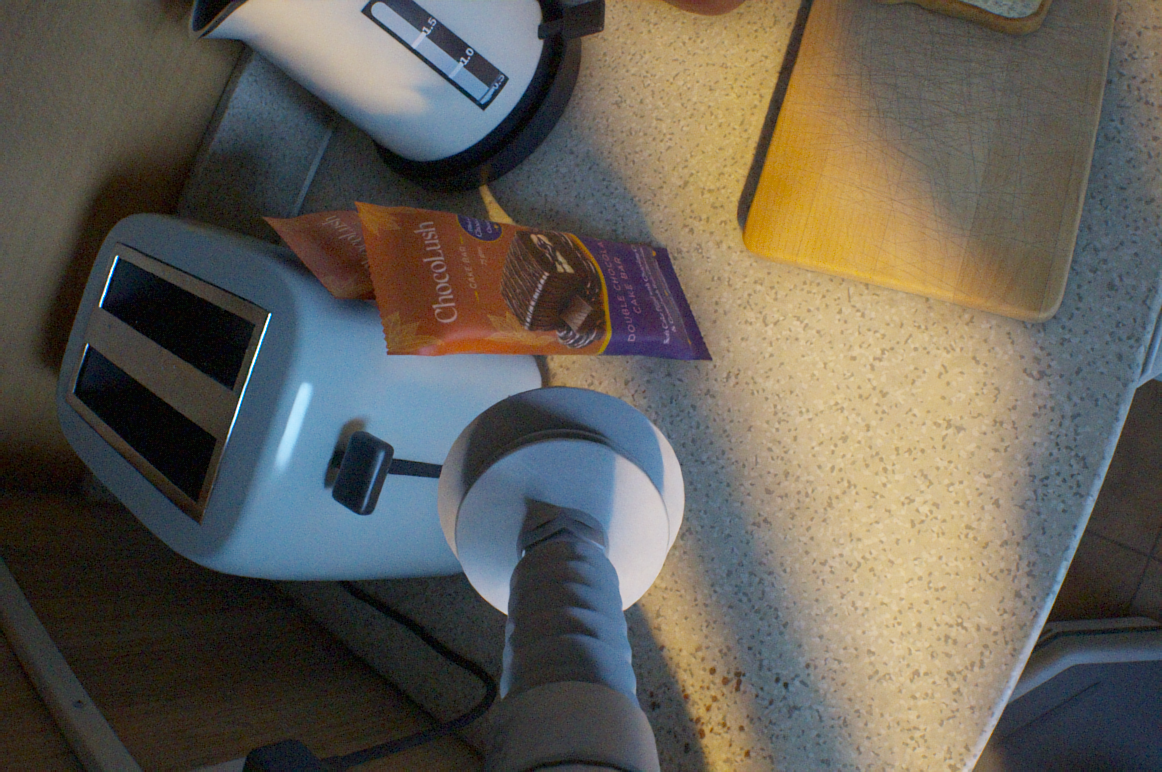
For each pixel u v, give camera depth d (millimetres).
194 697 376
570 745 63
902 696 333
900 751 328
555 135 496
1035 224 327
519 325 323
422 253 312
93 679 347
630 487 117
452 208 529
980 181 343
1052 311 318
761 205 399
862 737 338
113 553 488
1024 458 327
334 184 600
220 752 342
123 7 454
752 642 374
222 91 543
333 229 338
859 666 346
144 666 381
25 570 410
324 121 609
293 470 309
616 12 491
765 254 394
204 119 540
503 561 118
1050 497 317
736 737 368
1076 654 803
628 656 89
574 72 490
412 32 399
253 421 307
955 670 324
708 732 376
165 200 537
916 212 357
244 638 463
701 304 423
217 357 378
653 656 399
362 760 304
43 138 443
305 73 412
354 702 446
